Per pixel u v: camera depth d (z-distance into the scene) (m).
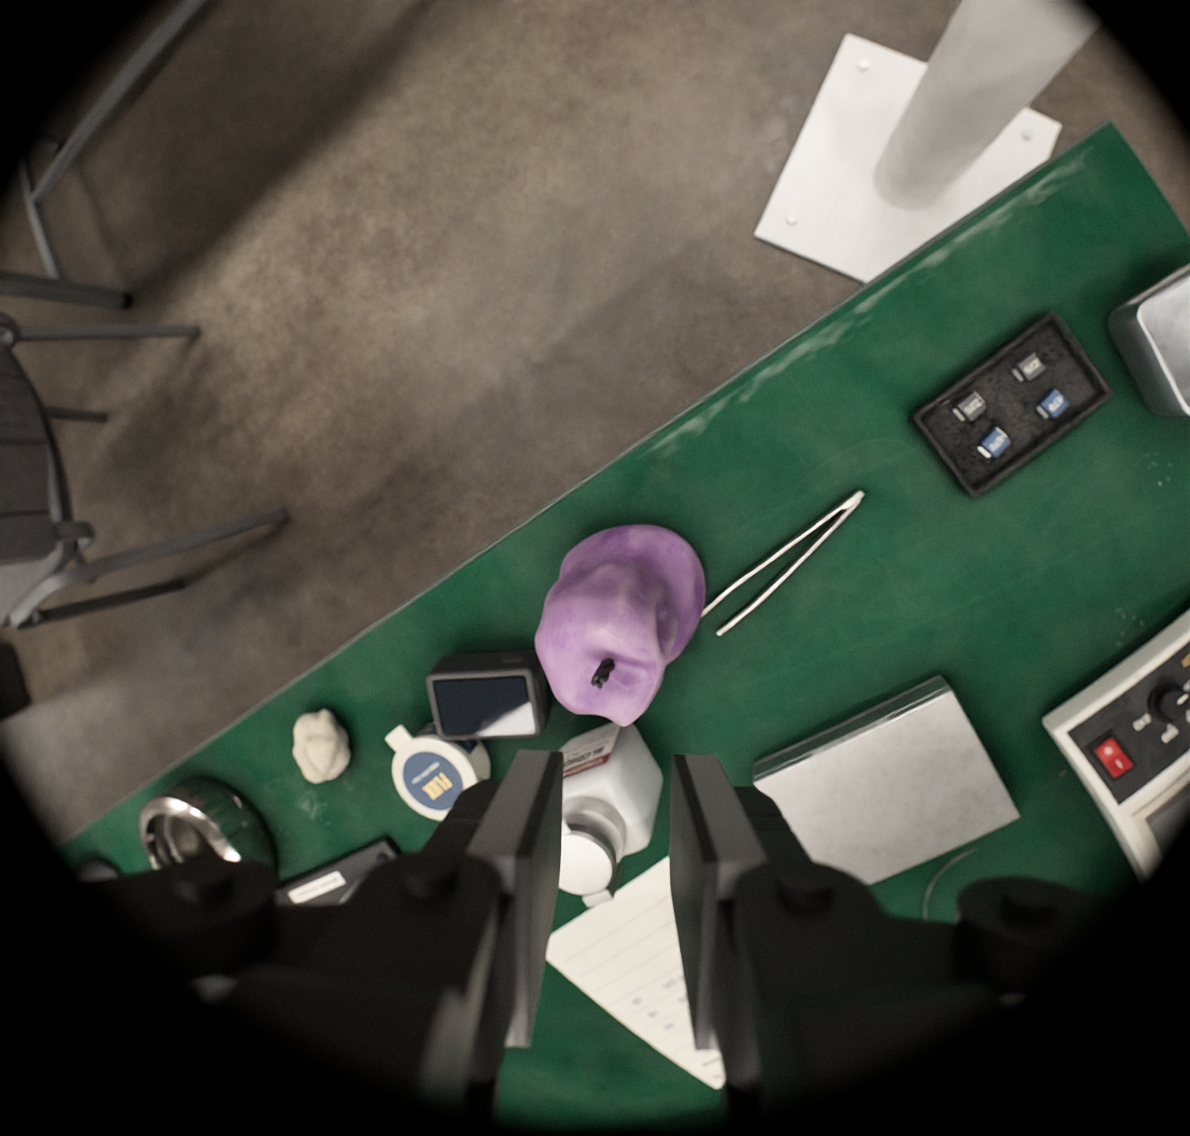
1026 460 0.310
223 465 1.338
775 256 1.048
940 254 0.319
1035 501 0.321
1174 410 0.277
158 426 1.372
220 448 1.336
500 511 1.204
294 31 1.197
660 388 1.113
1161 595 0.309
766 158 1.033
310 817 0.450
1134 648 0.315
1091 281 0.302
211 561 1.375
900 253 0.992
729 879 0.055
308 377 1.266
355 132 1.189
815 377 0.340
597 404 1.141
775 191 1.024
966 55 0.561
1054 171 0.300
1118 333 0.292
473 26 1.115
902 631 0.343
